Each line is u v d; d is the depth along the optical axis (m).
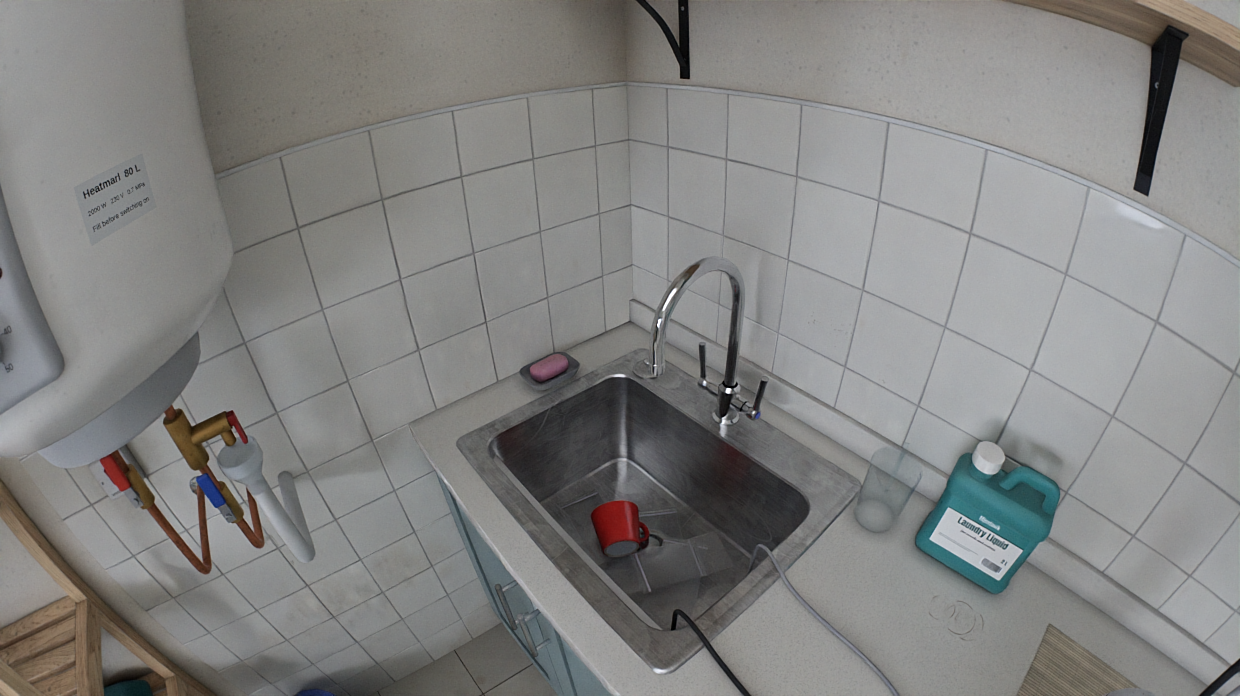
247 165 0.621
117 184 0.260
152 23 0.253
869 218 0.702
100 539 0.615
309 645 1.062
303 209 0.712
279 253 0.715
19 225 0.182
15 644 0.411
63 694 0.391
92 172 0.233
